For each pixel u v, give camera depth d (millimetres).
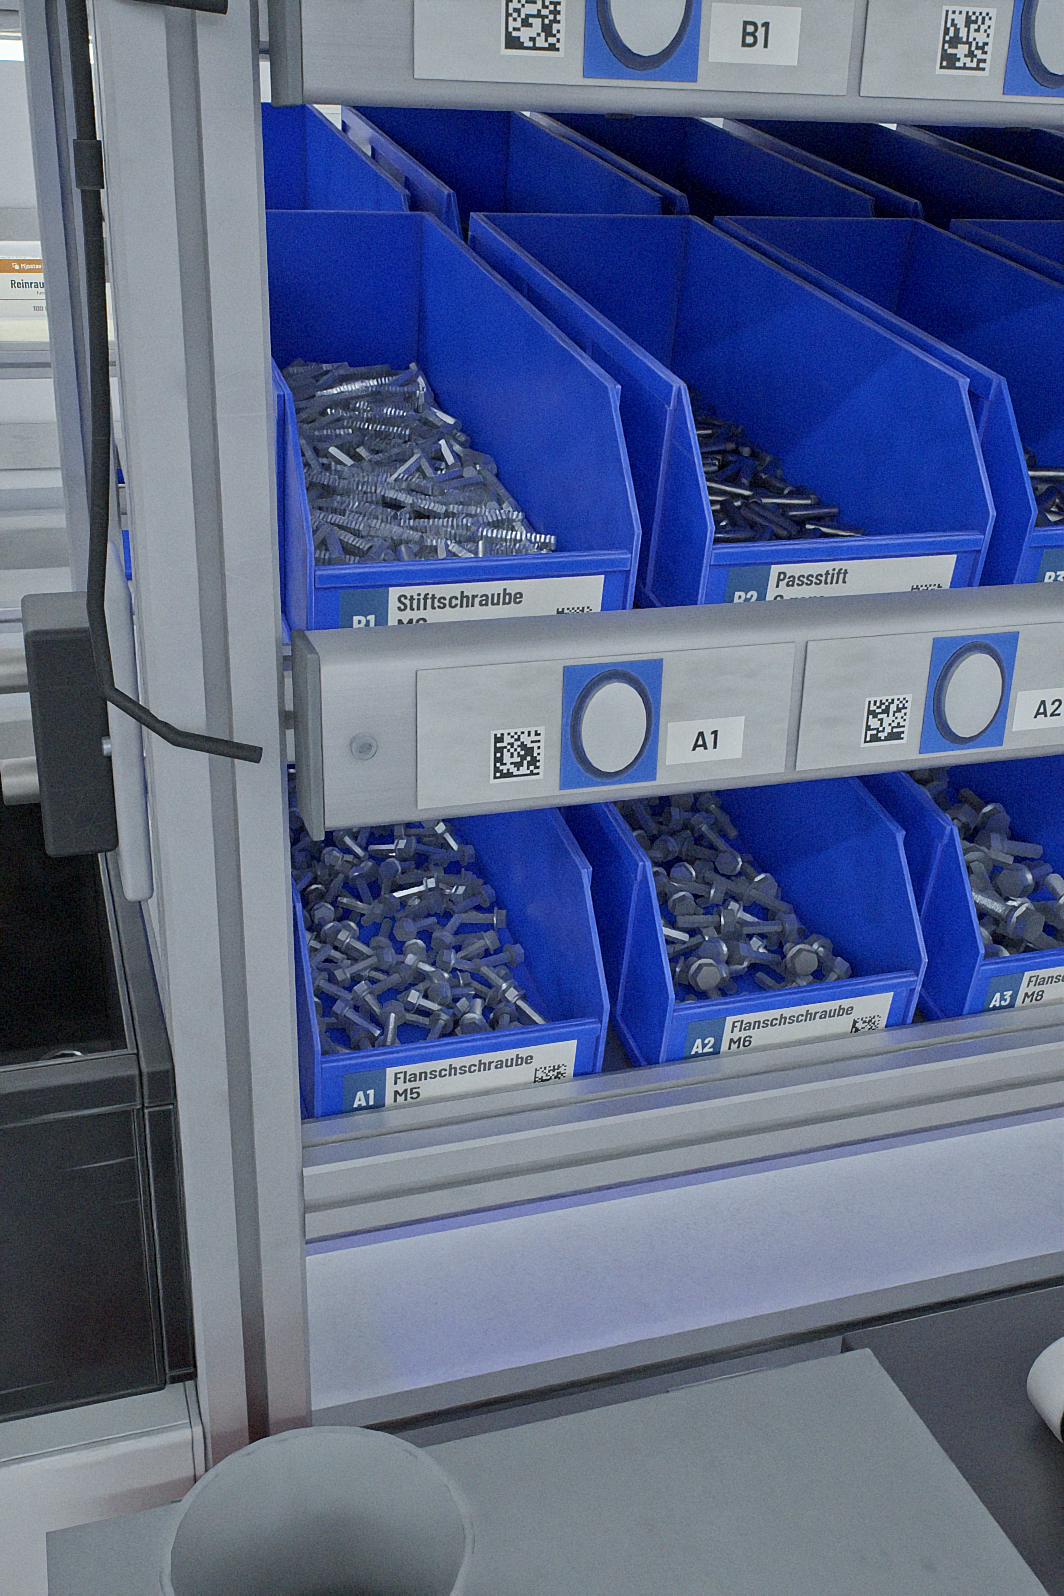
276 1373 566
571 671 466
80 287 1120
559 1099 582
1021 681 519
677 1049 611
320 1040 605
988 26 432
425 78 393
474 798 472
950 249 780
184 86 412
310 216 717
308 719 447
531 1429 549
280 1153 531
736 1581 493
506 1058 584
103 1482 560
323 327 746
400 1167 549
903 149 1054
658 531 564
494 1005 649
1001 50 436
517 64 398
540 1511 516
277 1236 543
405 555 542
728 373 746
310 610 494
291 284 731
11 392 5195
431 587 505
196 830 478
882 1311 688
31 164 4964
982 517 559
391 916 702
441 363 726
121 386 446
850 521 649
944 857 648
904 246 815
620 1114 573
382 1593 468
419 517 615
